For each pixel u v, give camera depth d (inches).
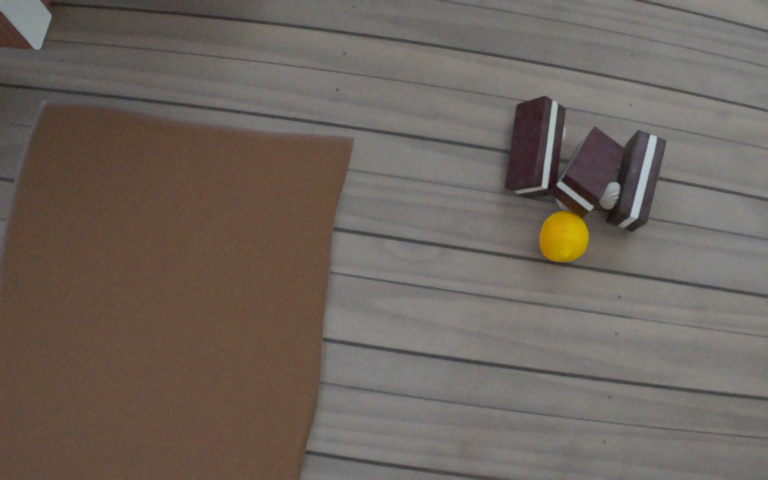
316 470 32.33
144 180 34.97
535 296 34.30
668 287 34.52
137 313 33.52
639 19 37.84
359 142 35.84
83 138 35.42
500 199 35.33
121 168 35.09
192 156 35.29
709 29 37.86
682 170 35.90
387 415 32.95
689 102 36.78
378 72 36.71
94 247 34.18
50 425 32.22
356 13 37.46
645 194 33.37
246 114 36.07
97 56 36.71
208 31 37.10
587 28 37.60
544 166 33.37
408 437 32.74
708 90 36.99
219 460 32.10
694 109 36.70
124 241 34.26
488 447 32.70
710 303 34.38
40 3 35.54
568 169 32.26
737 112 36.75
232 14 37.34
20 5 33.54
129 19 37.23
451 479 32.35
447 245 34.77
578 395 33.29
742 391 33.41
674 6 38.12
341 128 35.98
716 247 35.03
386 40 37.13
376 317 33.94
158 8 37.39
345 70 36.70
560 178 32.93
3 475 31.59
